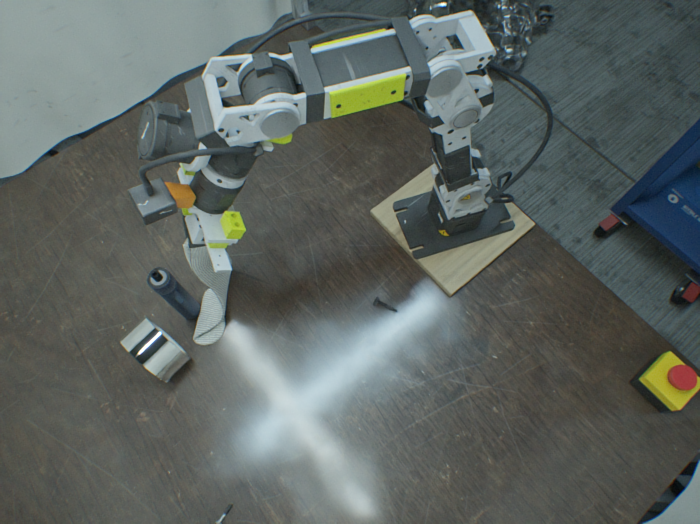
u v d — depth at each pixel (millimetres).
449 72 514
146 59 1043
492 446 804
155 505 775
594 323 885
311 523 762
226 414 829
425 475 788
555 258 937
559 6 2215
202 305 892
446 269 914
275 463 797
